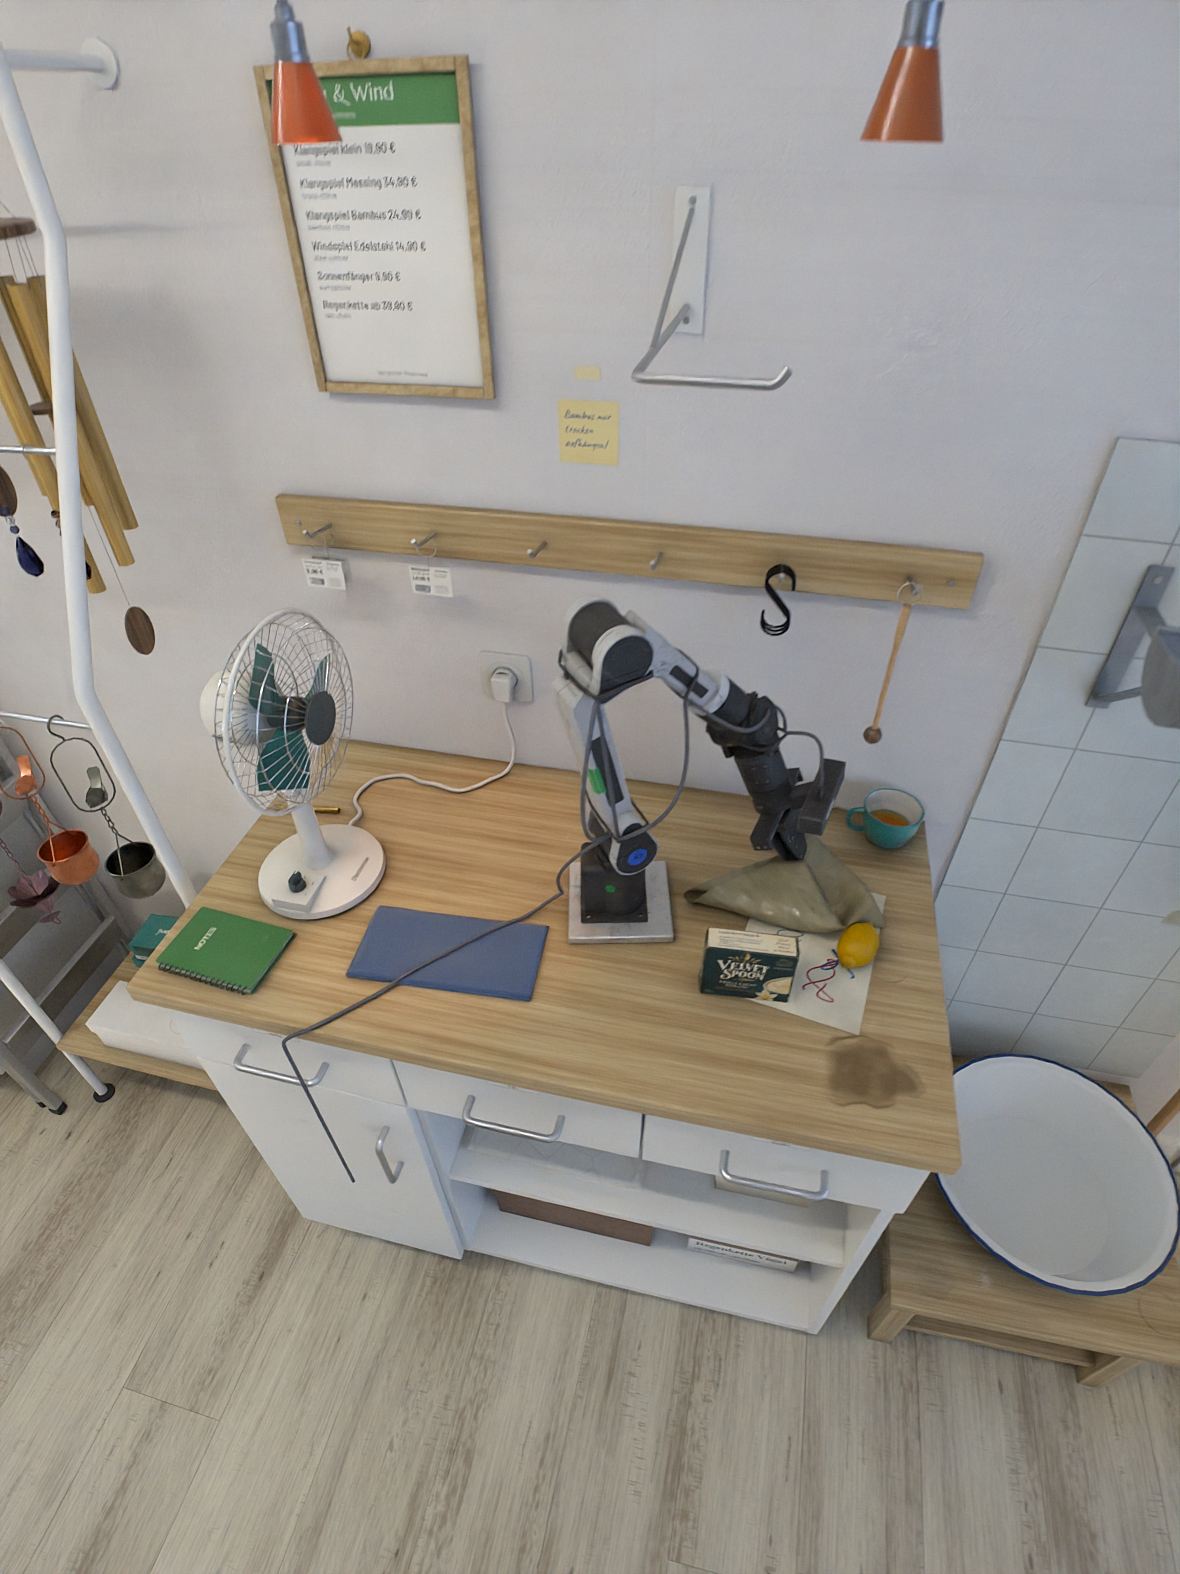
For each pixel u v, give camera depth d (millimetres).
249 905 1099
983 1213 1339
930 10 467
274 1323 1477
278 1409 1373
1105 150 688
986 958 1383
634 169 779
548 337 900
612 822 950
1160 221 711
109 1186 1669
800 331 841
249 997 984
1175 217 706
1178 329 761
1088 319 774
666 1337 1461
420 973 1003
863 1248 1105
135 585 1275
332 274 895
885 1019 956
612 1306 1502
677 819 1226
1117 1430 1333
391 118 785
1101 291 756
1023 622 991
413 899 1106
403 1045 934
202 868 1764
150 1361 1425
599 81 739
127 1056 1637
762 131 737
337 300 913
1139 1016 1393
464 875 1140
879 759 1174
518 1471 1309
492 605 1151
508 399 956
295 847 1145
